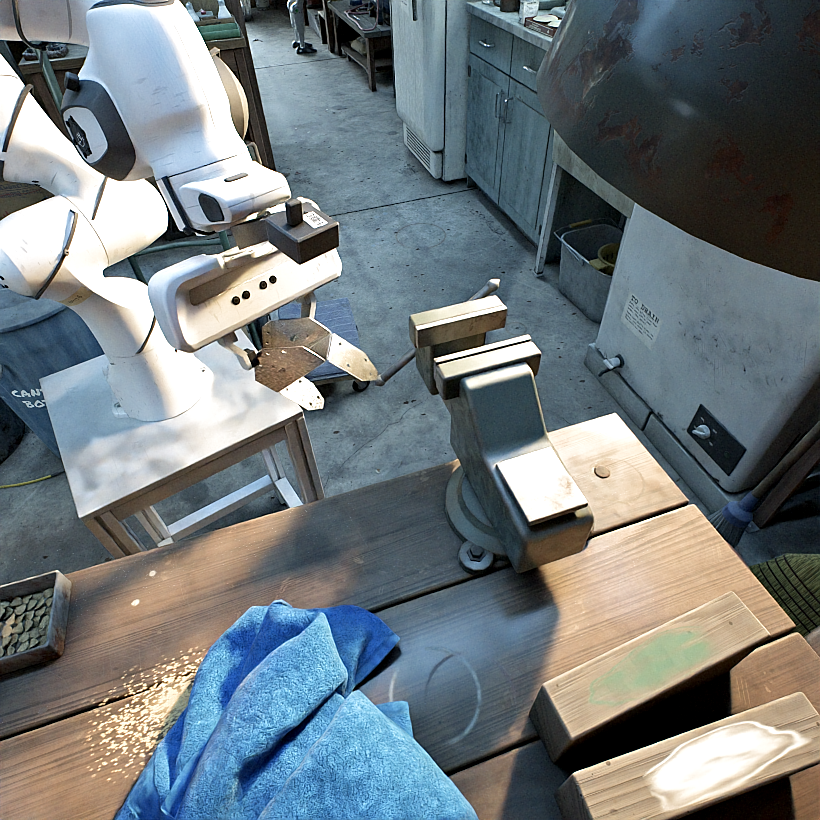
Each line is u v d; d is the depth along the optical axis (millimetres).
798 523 1599
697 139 127
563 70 155
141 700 517
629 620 553
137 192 785
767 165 122
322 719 451
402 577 594
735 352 1387
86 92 459
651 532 621
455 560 606
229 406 995
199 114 448
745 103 120
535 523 509
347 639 519
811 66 115
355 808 401
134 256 1738
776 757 394
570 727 412
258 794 416
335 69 4984
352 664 508
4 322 1408
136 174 519
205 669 508
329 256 586
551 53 167
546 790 457
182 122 445
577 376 2063
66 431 966
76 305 790
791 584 1228
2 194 2574
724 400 1464
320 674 464
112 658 545
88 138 484
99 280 784
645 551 605
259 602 580
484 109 2701
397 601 577
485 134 2760
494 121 2634
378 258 2698
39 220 710
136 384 926
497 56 2457
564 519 522
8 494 1774
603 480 673
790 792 450
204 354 1100
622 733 484
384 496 668
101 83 454
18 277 705
